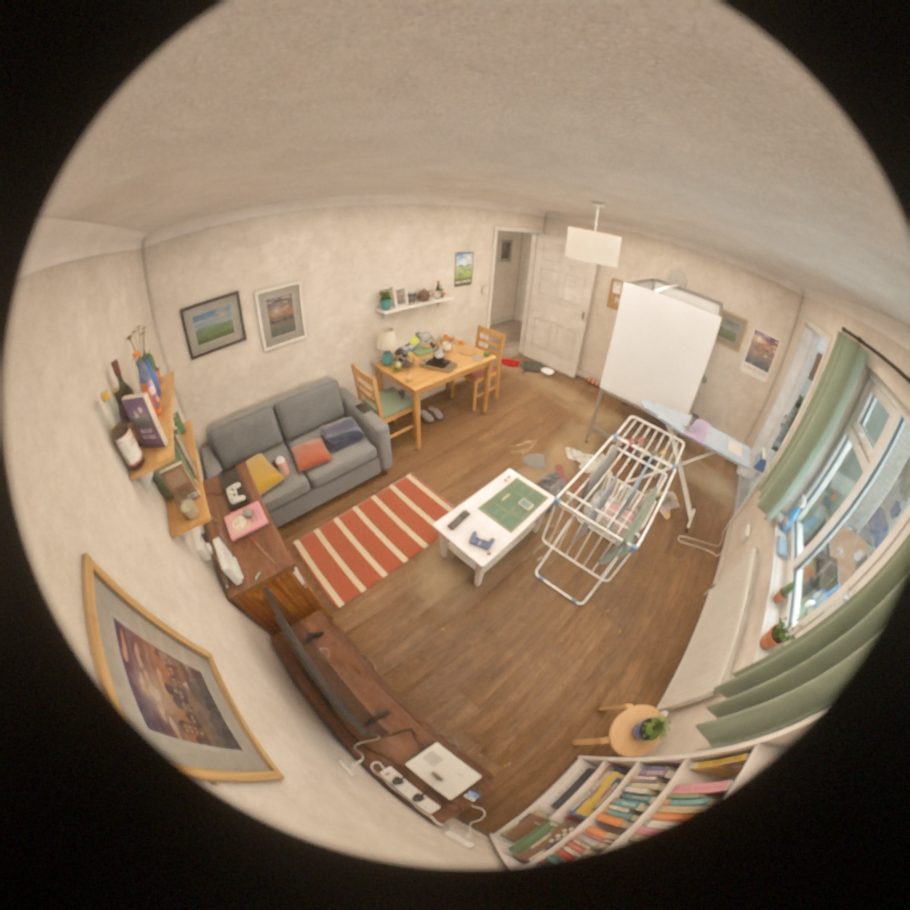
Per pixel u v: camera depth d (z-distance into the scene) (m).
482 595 1.996
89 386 0.439
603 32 0.118
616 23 0.099
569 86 0.247
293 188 1.237
